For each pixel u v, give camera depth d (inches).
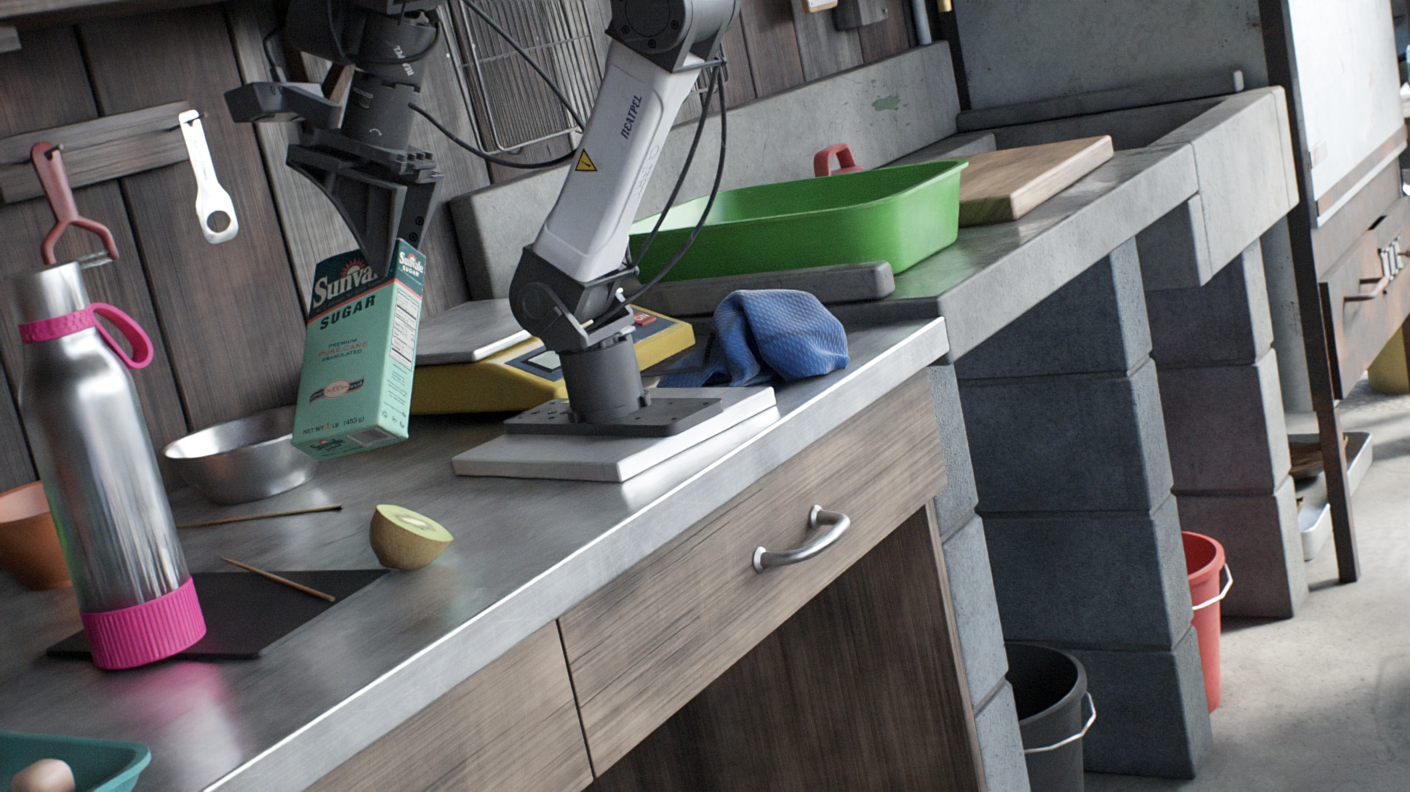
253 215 67.63
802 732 72.45
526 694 44.94
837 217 69.56
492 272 76.52
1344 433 136.53
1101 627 93.19
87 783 36.99
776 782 74.00
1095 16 112.07
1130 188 82.70
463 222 76.29
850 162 97.58
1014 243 72.55
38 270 42.73
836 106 103.11
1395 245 125.15
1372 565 116.00
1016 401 91.91
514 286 55.65
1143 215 84.01
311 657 42.29
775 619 55.19
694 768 76.25
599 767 47.31
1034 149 90.88
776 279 68.72
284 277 68.78
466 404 63.80
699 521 51.92
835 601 69.59
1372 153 120.81
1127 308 88.25
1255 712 99.18
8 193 57.74
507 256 77.37
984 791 69.00
